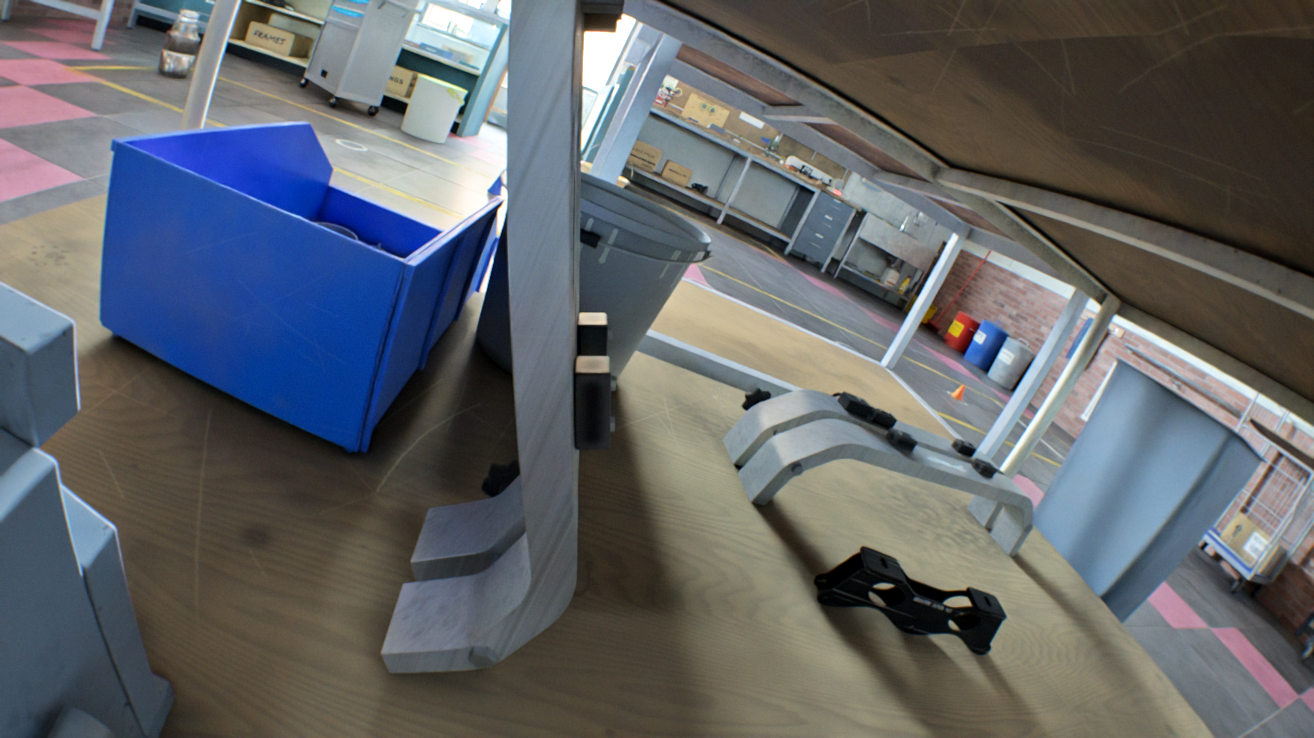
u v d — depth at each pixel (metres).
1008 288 5.778
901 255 6.564
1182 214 0.436
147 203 0.356
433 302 0.574
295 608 0.302
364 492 0.432
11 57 1.271
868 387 1.522
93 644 0.122
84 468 0.278
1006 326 5.632
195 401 0.406
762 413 0.803
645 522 0.578
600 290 0.685
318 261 0.391
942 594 0.577
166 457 0.338
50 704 0.090
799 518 0.720
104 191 0.909
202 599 0.265
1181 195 0.400
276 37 3.530
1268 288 0.342
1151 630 1.211
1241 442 0.761
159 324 0.394
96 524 0.133
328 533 0.374
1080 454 1.134
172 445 0.352
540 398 0.234
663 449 0.741
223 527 0.321
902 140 0.918
